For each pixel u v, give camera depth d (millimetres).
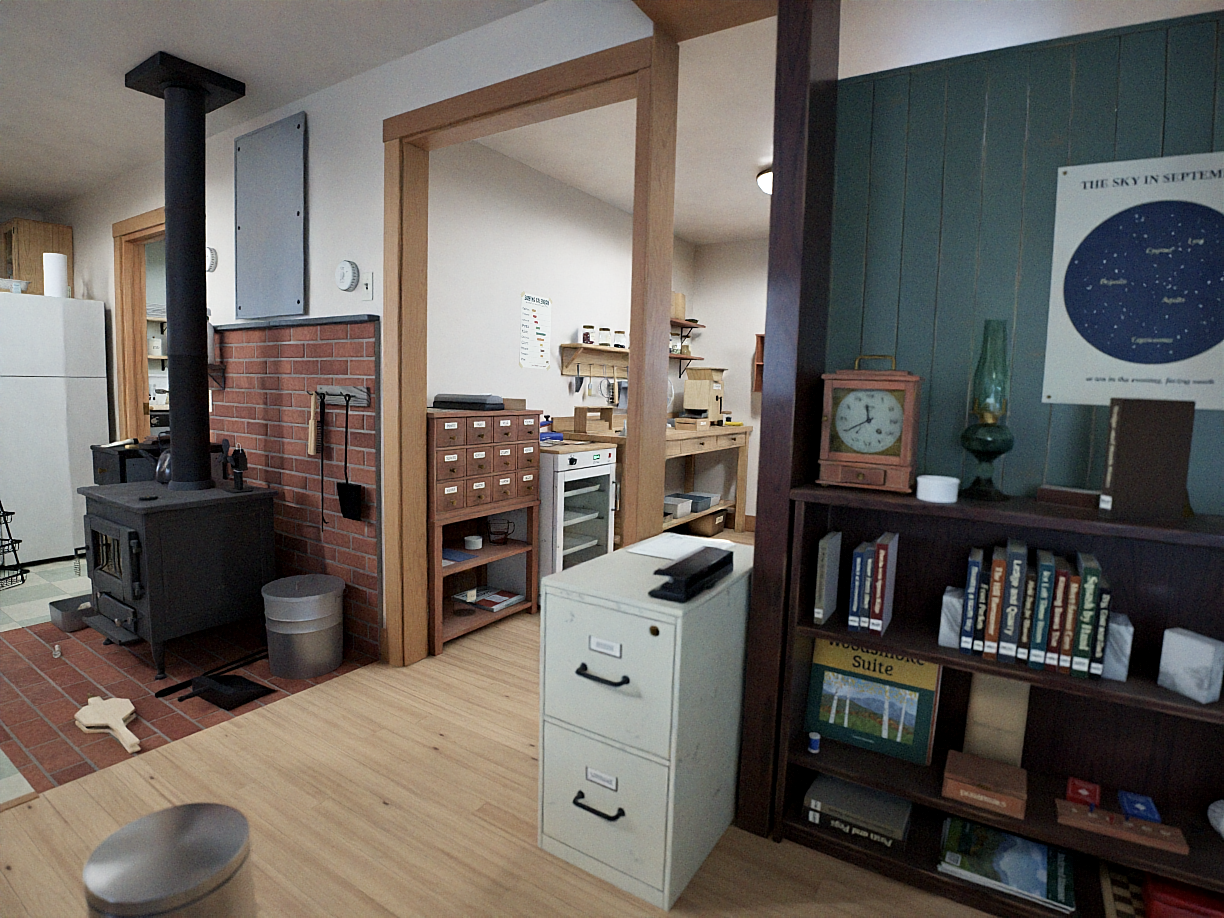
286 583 2599
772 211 1536
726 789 1668
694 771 1469
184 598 2455
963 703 1617
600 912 1406
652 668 1388
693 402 4993
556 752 1553
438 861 1546
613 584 1505
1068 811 1353
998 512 1314
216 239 3234
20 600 3169
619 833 1468
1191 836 1284
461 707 2319
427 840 1619
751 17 1768
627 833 1455
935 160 1602
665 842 1403
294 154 2771
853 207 1719
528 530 3269
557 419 3978
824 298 1702
